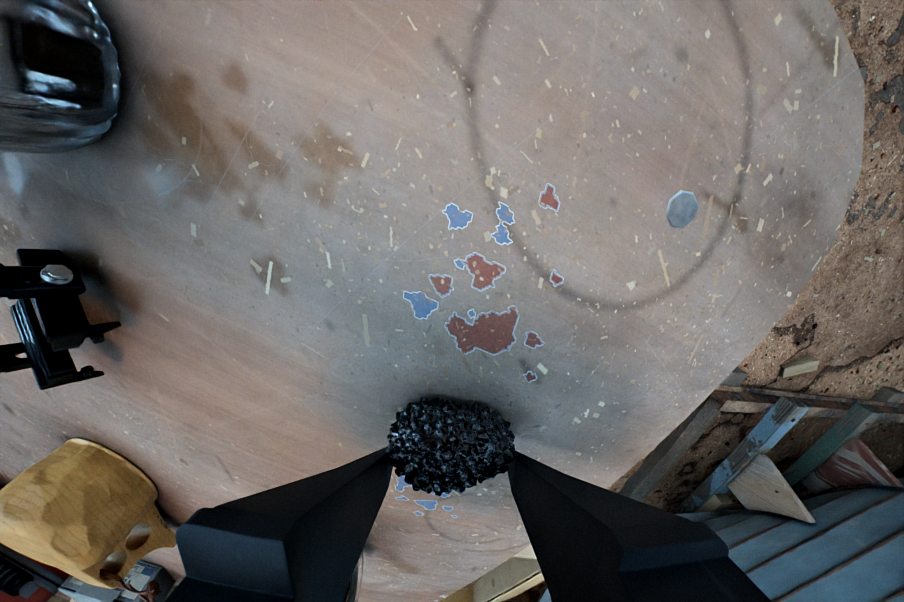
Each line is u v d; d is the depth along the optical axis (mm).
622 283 106
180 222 95
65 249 99
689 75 75
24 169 84
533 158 88
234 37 71
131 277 105
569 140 85
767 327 116
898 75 590
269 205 94
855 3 528
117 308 112
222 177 89
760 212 92
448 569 227
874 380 1130
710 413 1091
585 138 85
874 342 1037
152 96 76
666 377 127
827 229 94
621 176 89
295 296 109
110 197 90
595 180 90
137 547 172
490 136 85
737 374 996
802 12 64
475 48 74
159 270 104
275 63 75
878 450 1452
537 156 88
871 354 1071
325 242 100
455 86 79
